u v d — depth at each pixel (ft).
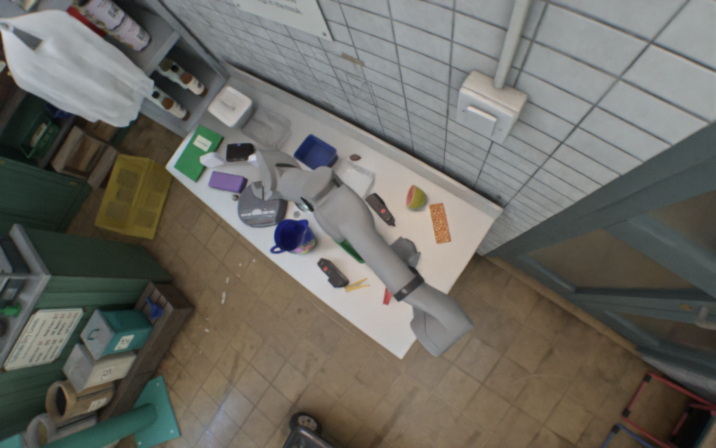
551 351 4.777
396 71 1.676
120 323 5.045
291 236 3.016
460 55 1.242
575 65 0.924
